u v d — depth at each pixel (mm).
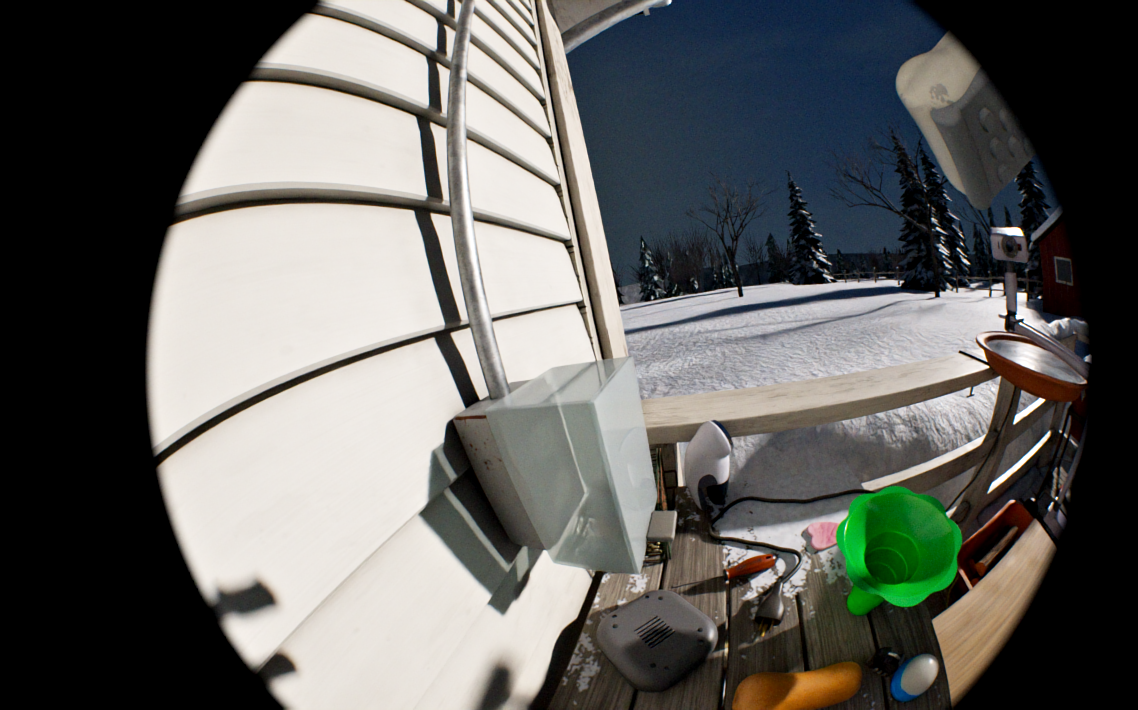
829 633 147
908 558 128
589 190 469
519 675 144
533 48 293
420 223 158
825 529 291
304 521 57
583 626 252
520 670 149
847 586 192
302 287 72
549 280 346
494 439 164
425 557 126
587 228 436
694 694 139
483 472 178
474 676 107
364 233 110
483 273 225
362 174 92
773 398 471
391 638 71
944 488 489
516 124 270
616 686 164
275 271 53
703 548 348
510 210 261
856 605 149
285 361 63
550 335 342
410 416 144
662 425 478
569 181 414
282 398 64
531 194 311
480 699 94
